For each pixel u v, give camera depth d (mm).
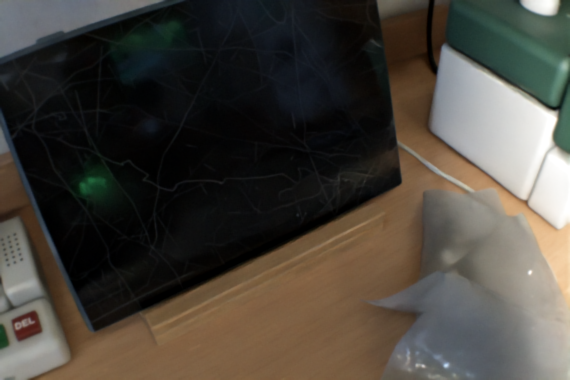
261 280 349
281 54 328
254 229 357
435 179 440
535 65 347
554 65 334
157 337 326
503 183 422
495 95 392
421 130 486
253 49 318
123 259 316
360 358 326
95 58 274
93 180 293
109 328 342
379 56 366
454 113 439
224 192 337
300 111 347
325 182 374
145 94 294
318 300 358
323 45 341
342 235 371
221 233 345
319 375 319
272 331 342
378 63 367
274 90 333
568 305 347
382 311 351
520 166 399
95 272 309
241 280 344
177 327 331
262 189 350
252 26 313
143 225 316
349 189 387
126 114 292
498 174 423
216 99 316
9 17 337
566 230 397
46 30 360
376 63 366
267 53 323
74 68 270
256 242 360
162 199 318
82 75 273
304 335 339
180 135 312
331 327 343
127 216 310
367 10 350
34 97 263
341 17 341
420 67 565
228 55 311
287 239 372
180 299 333
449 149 467
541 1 366
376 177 396
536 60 345
